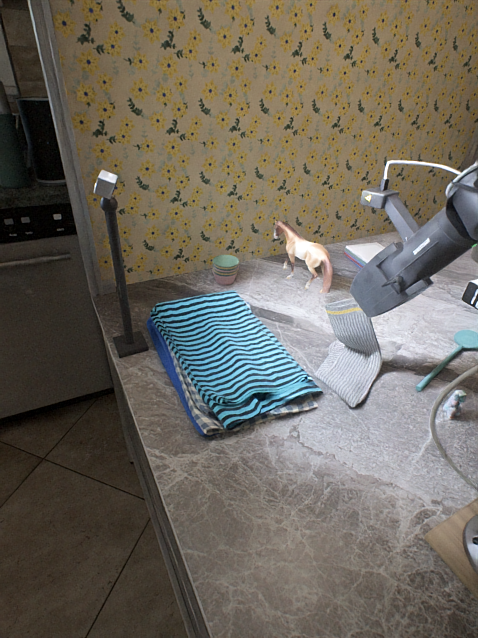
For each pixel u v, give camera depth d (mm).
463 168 1339
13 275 1064
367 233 1297
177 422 604
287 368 686
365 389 677
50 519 1132
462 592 421
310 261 920
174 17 713
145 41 711
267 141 937
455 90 1141
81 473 1263
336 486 522
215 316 800
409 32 964
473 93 1183
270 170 985
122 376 686
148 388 663
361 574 432
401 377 714
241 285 985
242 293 951
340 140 1039
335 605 406
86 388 1393
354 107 1004
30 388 1288
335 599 410
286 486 519
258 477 529
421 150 1208
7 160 916
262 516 483
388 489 521
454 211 486
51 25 616
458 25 1023
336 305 683
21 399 1295
